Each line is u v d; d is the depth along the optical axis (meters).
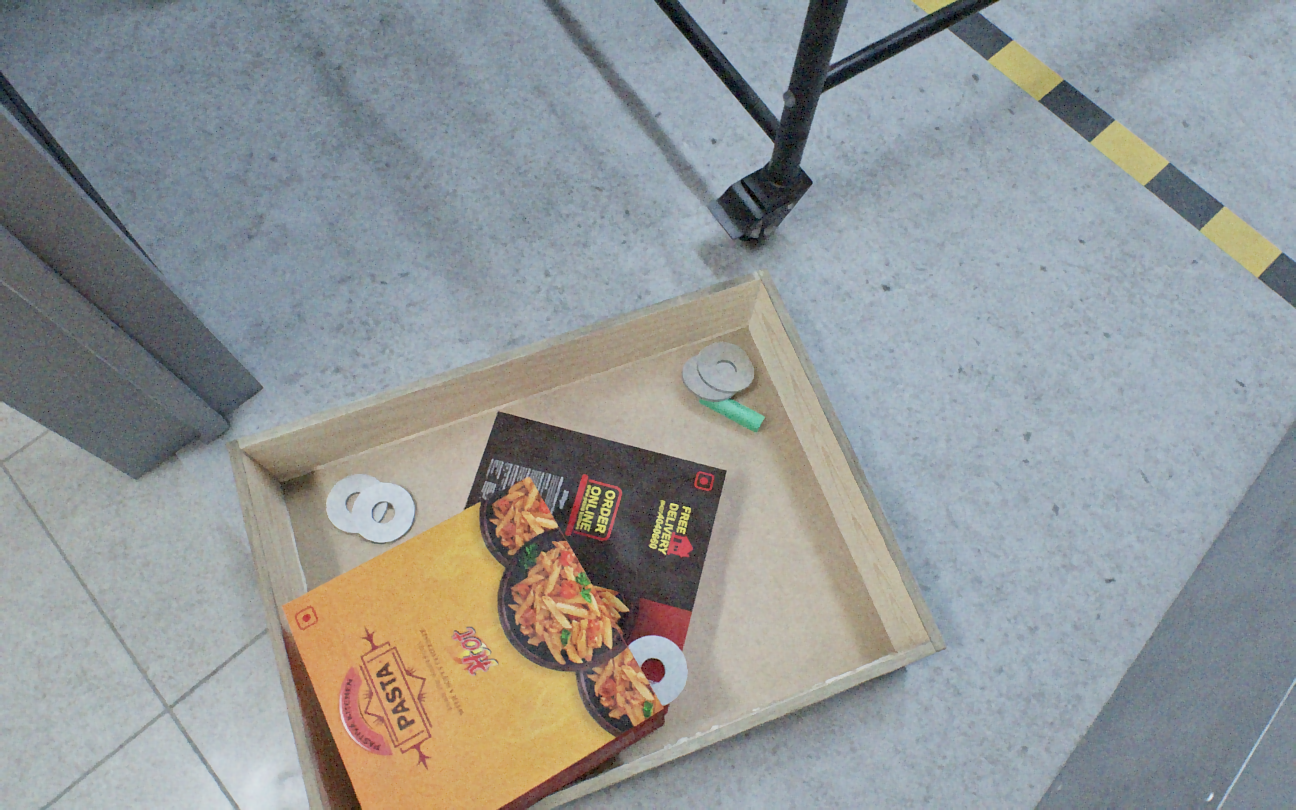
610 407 0.903
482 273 0.964
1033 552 0.873
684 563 0.788
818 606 0.839
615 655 0.676
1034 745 0.809
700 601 0.838
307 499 0.861
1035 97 1.070
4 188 0.557
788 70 1.073
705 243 0.985
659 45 1.081
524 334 0.940
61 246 0.617
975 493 0.893
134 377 0.743
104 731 0.791
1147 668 0.789
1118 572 0.868
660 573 0.785
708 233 0.990
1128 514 0.889
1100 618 0.852
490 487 0.808
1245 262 0.997
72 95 1.032
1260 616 0.682
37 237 0.599
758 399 0.911
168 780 0.779
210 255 0.963
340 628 0.691
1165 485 0.901
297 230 0.977
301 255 0.966
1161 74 1.089
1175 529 0.885
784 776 0.795
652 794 0.786
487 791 0.632
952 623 0.846
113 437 0.803
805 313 0.958
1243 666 0.650
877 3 1.115
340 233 0.977
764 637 0.827
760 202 0.932
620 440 0.891
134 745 0.788
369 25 1.080
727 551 0.855
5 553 0.844
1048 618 0.850
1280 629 0.643
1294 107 1.077
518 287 0.959
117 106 1.029
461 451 0.883
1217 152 1.050
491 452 0.819
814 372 0.818
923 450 0.907
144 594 0.834
